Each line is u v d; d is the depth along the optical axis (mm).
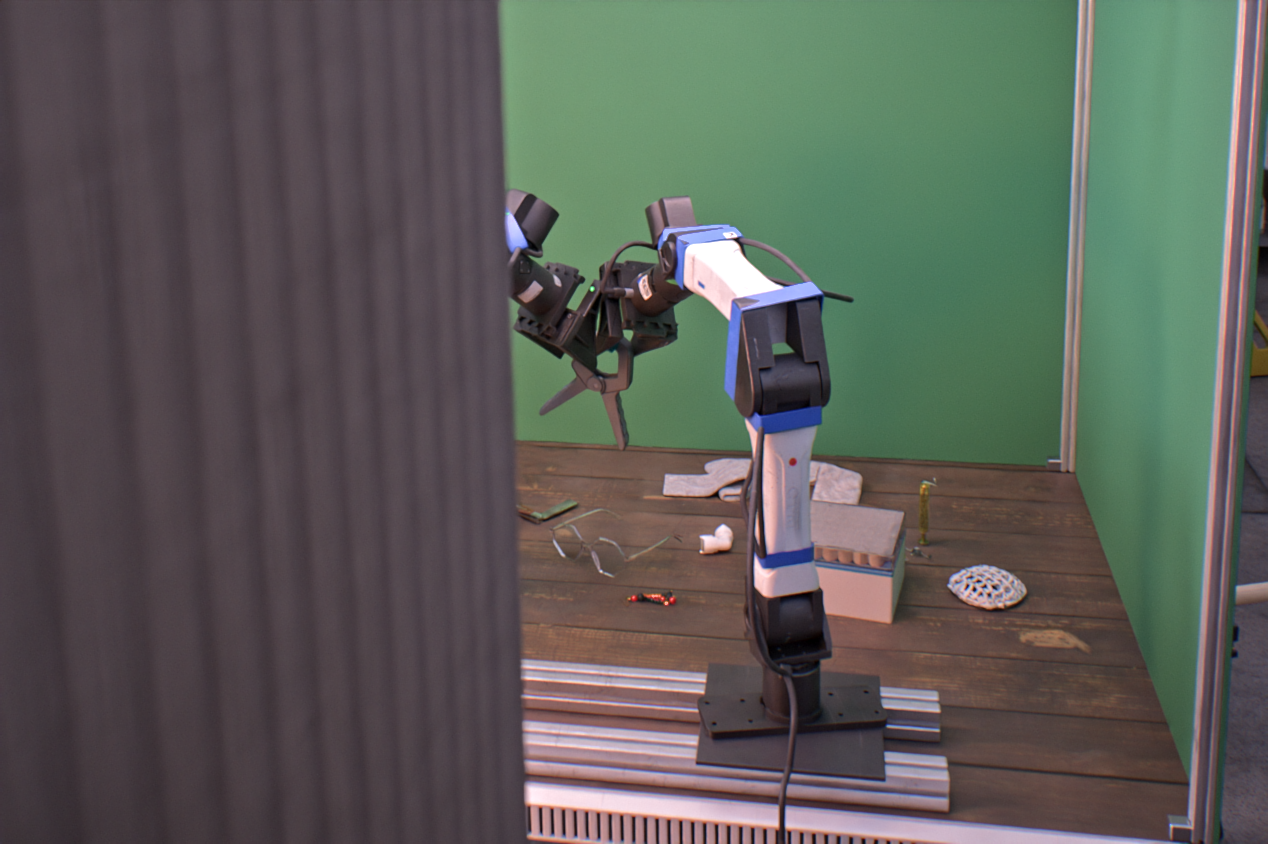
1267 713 3121
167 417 113
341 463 140
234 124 120
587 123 2484
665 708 1810
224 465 121
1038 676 1876
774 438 1665
